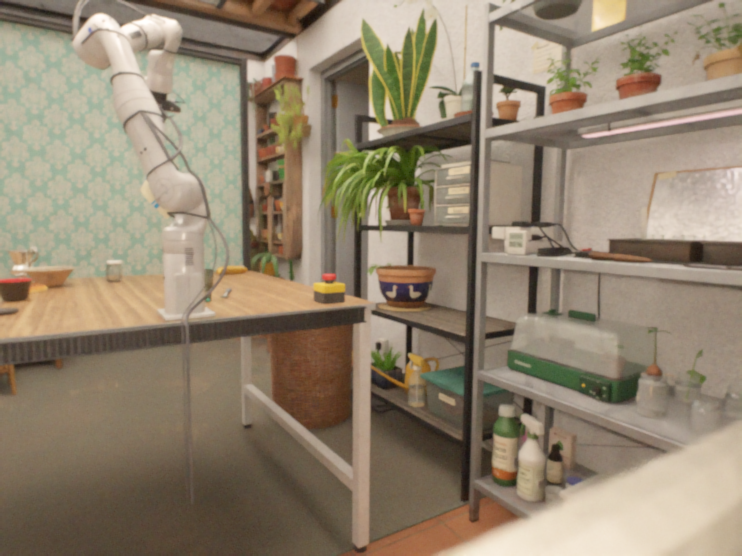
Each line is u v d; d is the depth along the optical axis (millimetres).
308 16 3435
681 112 1148
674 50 1426
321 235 3681
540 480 1473
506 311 2021
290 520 1616
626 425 1150
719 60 1108
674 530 219
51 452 2075
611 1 1107
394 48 2612
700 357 1403
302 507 1691
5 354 918
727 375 1346
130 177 2020
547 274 1839
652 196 1473
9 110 1786
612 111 1145
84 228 1947
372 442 2201
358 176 2085
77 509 1666
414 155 2131
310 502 1722
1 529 1554
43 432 2271
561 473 1575
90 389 2861
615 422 1173
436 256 2389
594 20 1144
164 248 1132
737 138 1303
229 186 2244
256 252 4103
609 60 1596
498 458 1566
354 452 1449
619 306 1604
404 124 2149
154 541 1503
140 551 1456
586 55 1664
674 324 1460
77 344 978
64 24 1828
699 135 1380
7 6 3290
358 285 2329
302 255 3754
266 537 1527
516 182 1772
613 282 1618
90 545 1481
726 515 241
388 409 2572
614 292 1617
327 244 3658
